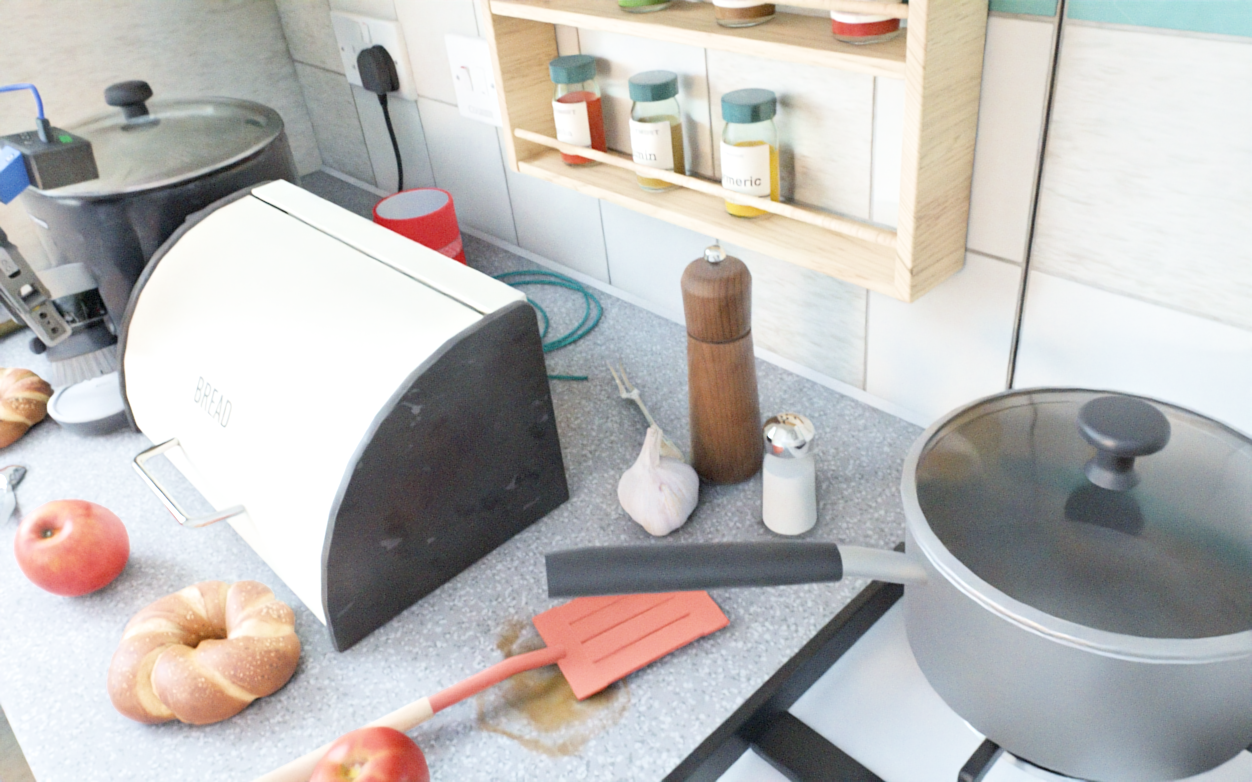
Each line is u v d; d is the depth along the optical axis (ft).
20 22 3.475
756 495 2.242
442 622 2.010
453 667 1.906
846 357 2.508
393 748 1.553
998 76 1.864
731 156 2.255
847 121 2.173
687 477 2.122
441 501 2.008
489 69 3.063
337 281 2.209
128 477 2.560
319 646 1.989
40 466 2.645
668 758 1.686
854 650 1.816
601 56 2.687
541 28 2.742
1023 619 1.278
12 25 3.461
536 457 2.163
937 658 1.501
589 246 3.148
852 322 2.437
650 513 2.082
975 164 1.985
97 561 2.115
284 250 2.387
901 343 2.347
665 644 1.872
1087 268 1.906
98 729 1.867
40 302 2.458
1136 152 1.738
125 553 2.190
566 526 2.220
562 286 3.223
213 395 2.231
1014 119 1.879
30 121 3.599
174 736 1.835
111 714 1.895
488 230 3.587
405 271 2.192
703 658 1.861
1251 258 1.674
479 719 1.794
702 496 2.259
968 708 1.473
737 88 2.370
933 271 2.018
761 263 2.586
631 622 1.929
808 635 1.882
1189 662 1.213
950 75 1.799
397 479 1.907
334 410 1.943
